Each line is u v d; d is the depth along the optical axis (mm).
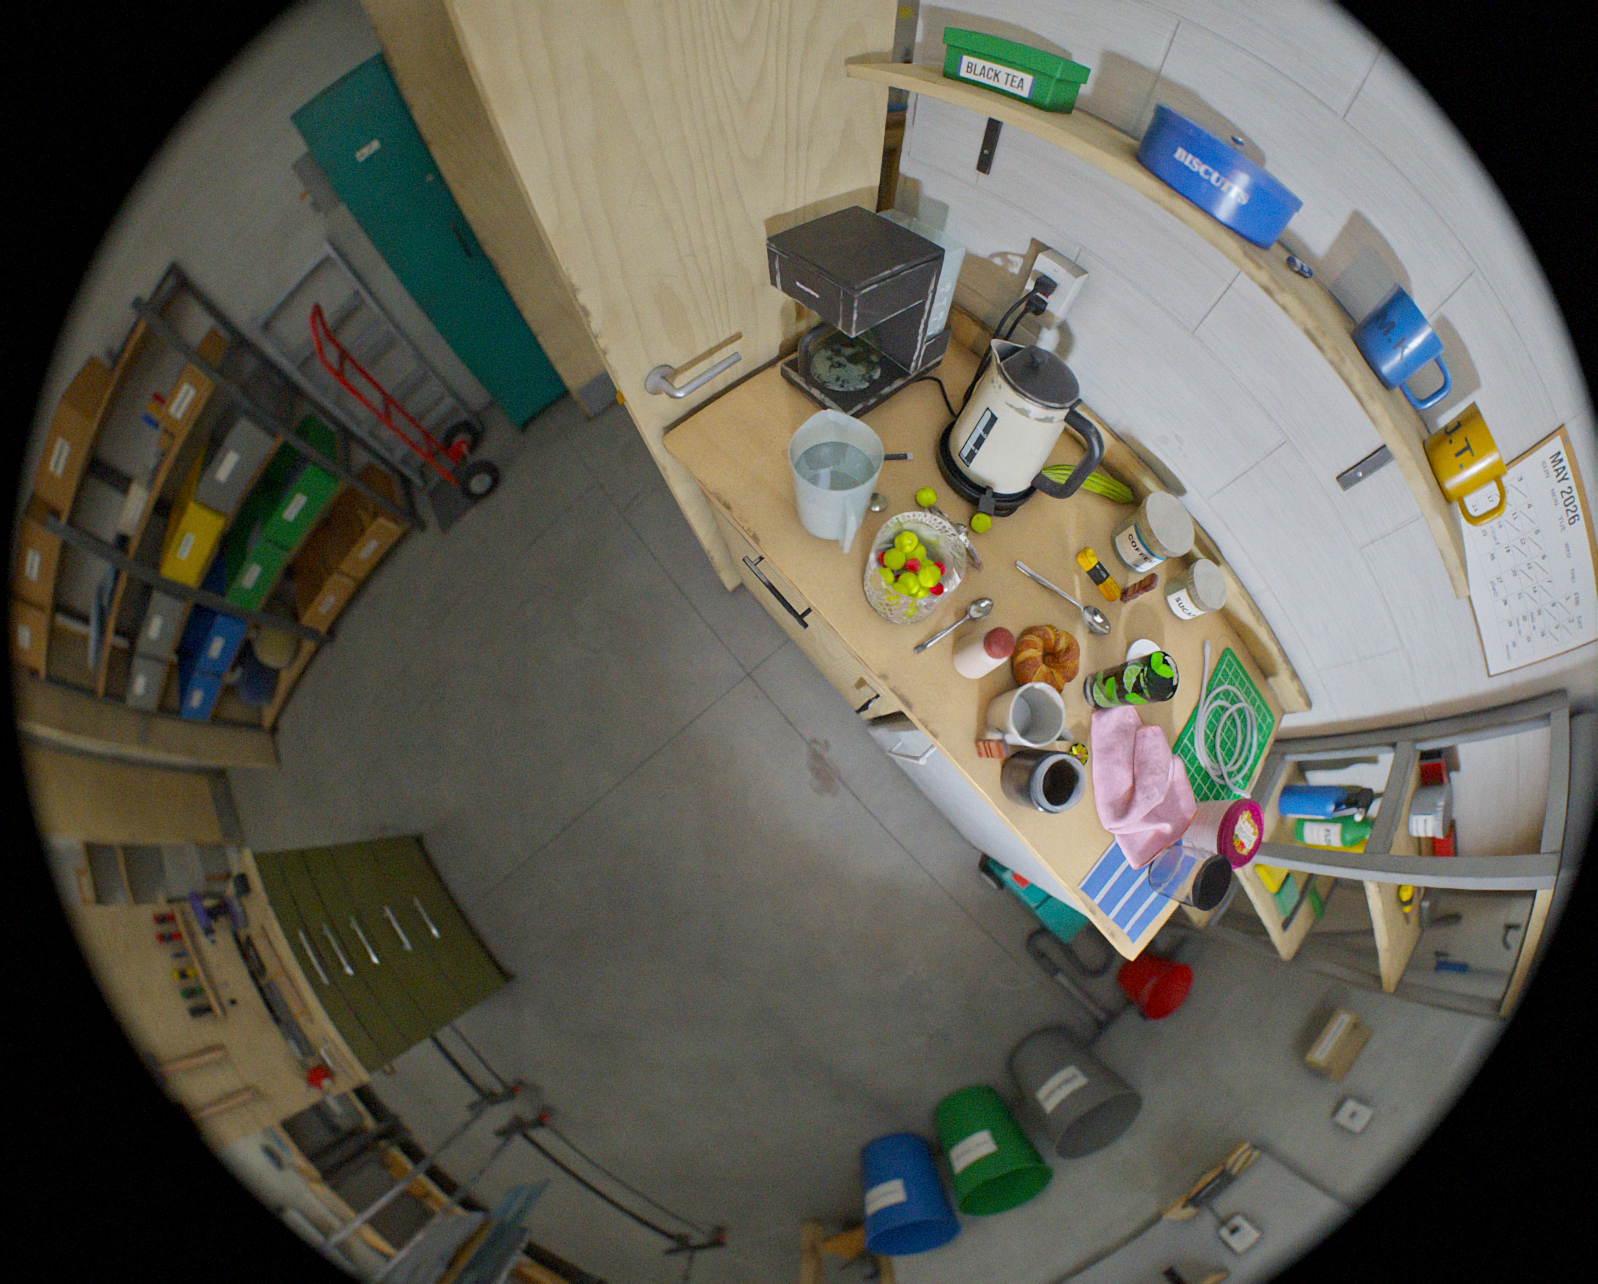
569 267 373
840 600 639
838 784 1421
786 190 456
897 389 711
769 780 1423
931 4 215
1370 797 349
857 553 657
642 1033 1153
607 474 1715
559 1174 818
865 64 272
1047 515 678
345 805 1313
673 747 1447
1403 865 181
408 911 962
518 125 189
